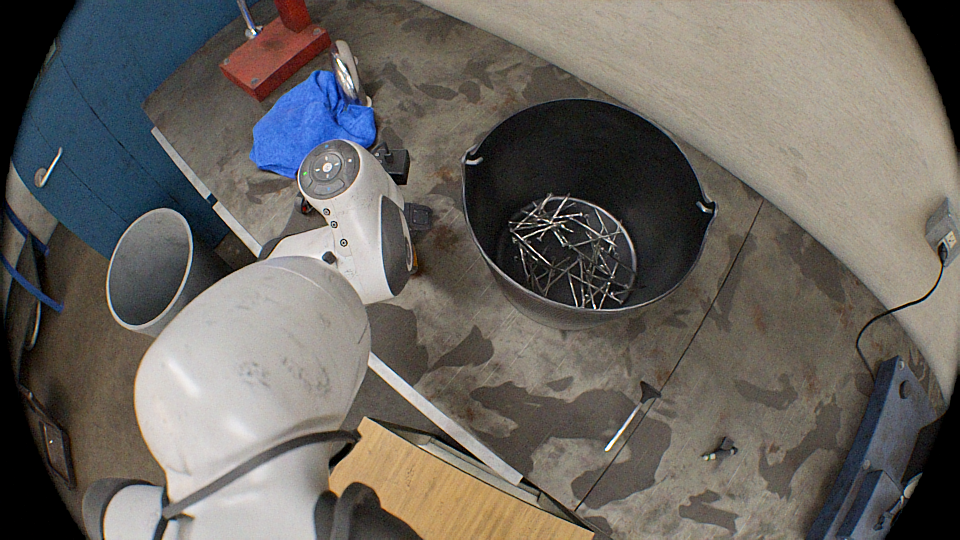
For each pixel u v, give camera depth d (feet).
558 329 2.450
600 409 2.275
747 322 2.421
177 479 0.483
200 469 0.482
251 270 0.764
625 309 1.714
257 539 0.451
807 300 2.454
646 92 2.877
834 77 1.727
